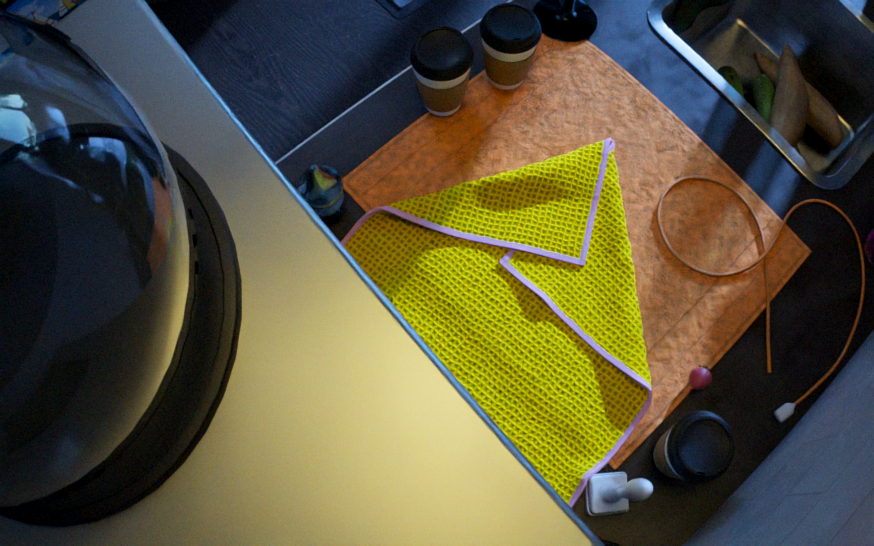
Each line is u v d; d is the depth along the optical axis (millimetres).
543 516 233
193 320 249
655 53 868
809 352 747
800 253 780
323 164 816
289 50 1927
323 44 1932
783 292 769
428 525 232
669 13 923
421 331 753
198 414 237
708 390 735
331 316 254
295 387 246
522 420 724
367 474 237
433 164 811
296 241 263
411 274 769
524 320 752
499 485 236
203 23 1965
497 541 230
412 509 233
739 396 733
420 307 761
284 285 258
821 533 426
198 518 231
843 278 775
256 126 1850
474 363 742
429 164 811
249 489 235
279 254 261
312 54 1922
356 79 1894
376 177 806
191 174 265
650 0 896
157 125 279
